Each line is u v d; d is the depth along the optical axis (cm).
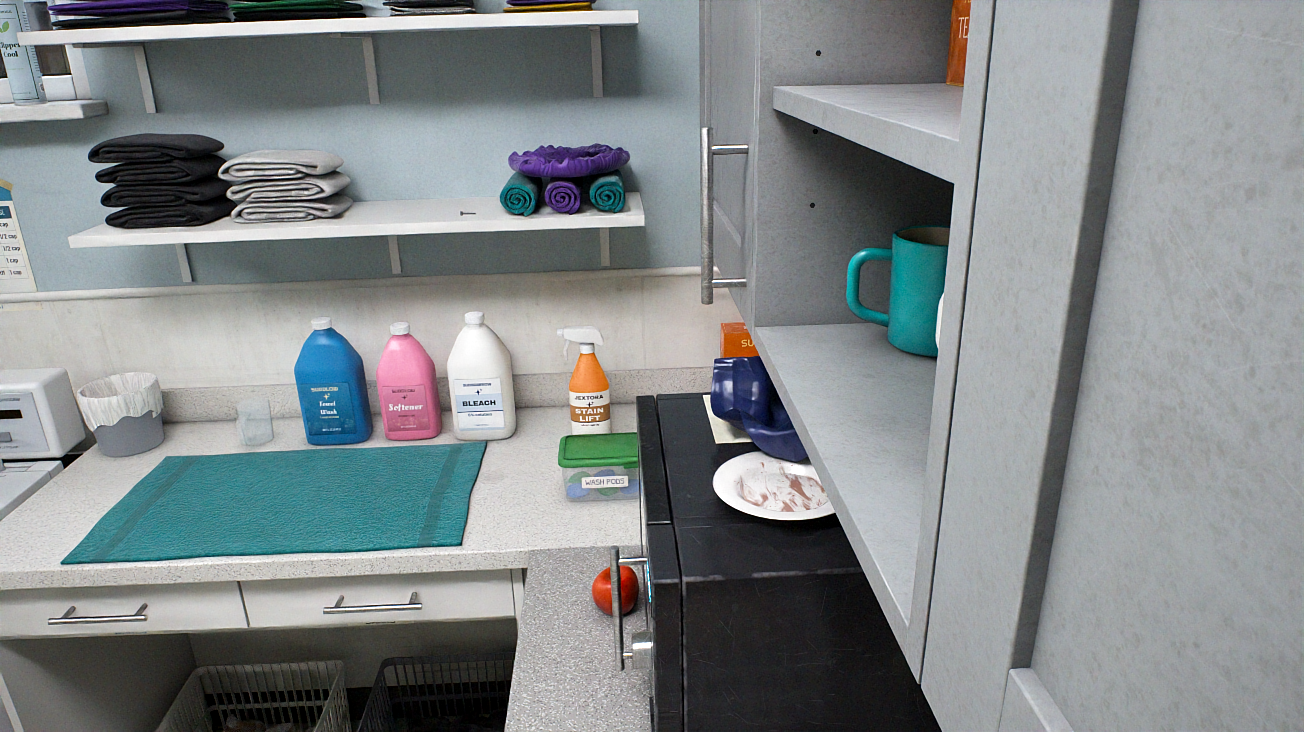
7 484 169.4
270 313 191.5
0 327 189.0
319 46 172.2
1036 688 28.0
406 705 232.7
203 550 145.8
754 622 89.7
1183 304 20.3
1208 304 19.4
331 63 173.5
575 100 178.9
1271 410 17.6
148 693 200.5
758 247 77.6
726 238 97.8
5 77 176.1
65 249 183.7
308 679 228.2
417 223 160.5
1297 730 17.1
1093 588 24.8
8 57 162.6
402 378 180.7
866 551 45.7
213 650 223.2
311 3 148.6
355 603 150.9
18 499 165.3
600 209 168.3
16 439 176.8
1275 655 17.7
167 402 195.8
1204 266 19.5
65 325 189.7
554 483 166.8
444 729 212.4
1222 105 18.6
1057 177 24.4
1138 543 22.5
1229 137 18.5
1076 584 25.8
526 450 180.5
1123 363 22.9
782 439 105.4
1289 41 16.6
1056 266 24.7
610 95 178.9
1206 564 19.8
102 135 175.7
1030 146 25.9
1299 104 16.5
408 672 229.1
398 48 173.2
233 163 159.8
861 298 79.9
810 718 94.9
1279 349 17.3
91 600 147.8
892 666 92.9
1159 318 21.3
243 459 178.1
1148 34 21.1
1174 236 20.5
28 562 143.8
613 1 172.4
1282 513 17.4
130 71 171.6
